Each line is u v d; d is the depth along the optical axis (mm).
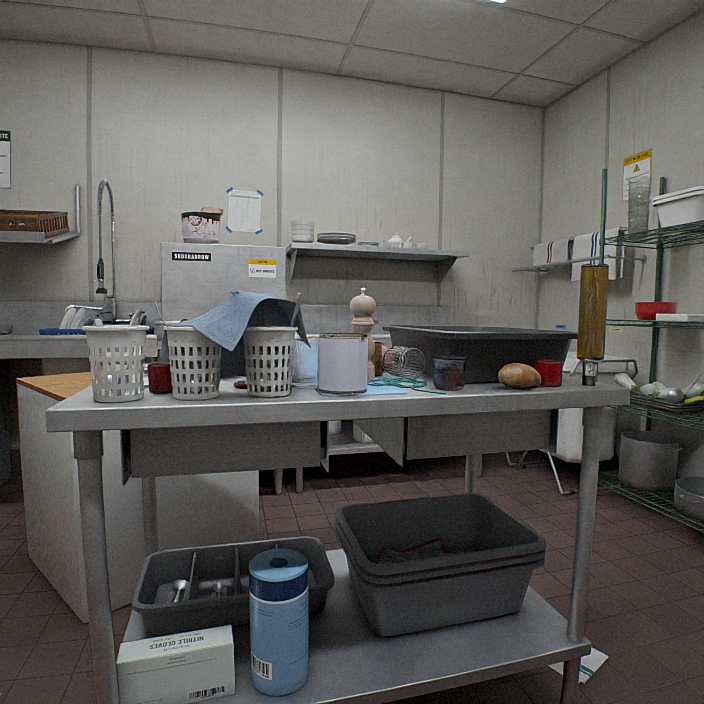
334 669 1058
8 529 2165
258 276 2530
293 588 964
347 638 1166
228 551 1436
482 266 3660
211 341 856
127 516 1619
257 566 995
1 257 2807
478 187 3591
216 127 3065
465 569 1156
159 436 945
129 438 984
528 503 2608
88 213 2912
